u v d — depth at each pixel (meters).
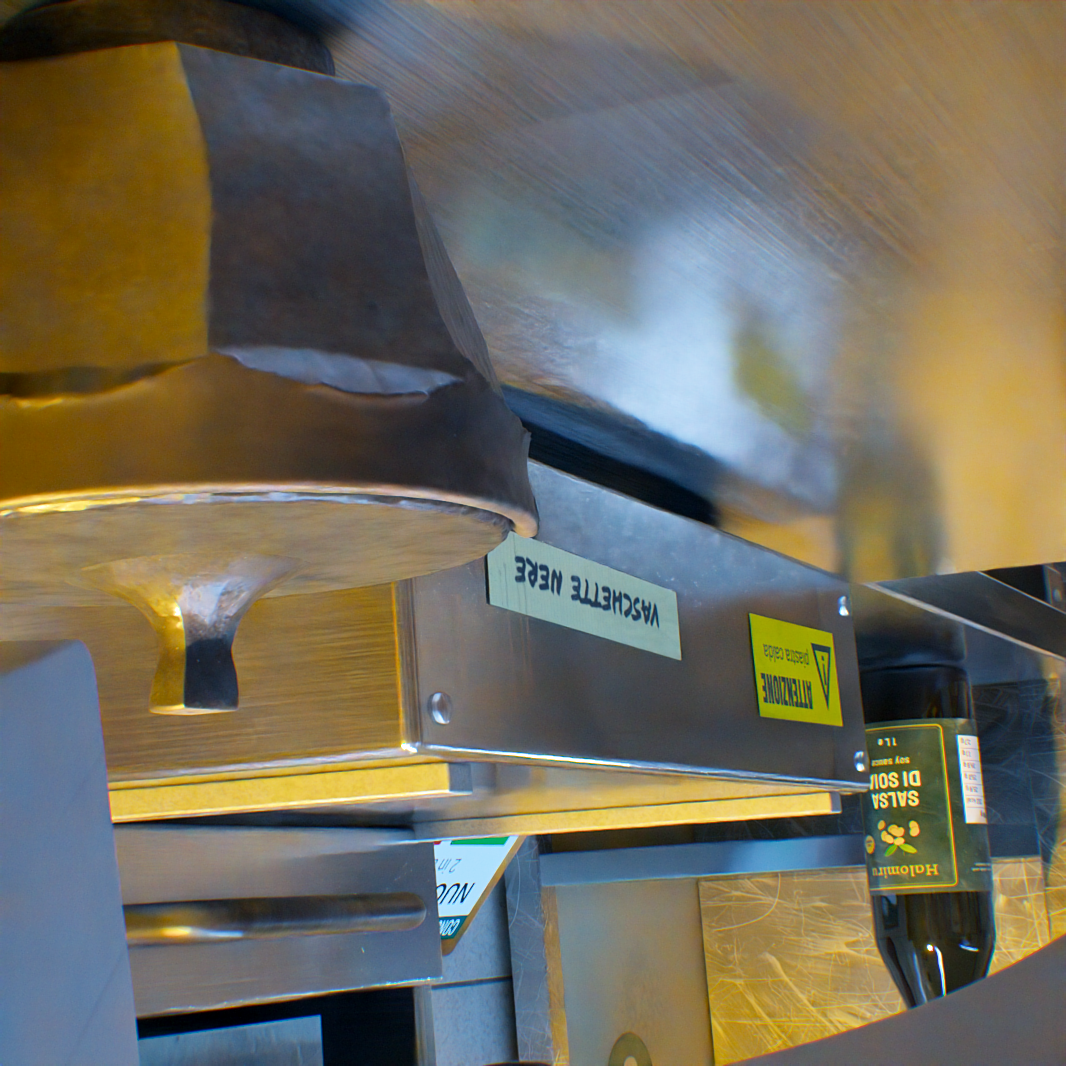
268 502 0.256
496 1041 1.717
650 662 0.586
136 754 0.484
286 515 0.264
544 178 0.367
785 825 2.085
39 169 0.266
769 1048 2.058
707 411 0.550
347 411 0.258
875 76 0.329
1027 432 0.598
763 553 0.690
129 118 0.267
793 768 0.684
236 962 0.672
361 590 0.467
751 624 0.667
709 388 0.525
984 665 1.419
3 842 0.123
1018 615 1.306
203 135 0.264
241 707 0.475
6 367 0.256
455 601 0.484
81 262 0.261
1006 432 0.597
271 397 0.254
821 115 0.345
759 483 0.651
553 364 0.494
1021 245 0.421
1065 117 0.352
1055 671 1.488
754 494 0.668
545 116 0.338
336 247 0.270
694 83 0.328
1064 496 0.702
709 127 0.347
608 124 0.343
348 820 0.747
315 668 0.469
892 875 1.361
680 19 0.304
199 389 0.252
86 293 0.259
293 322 0.262
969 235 0.413
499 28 0.303
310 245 0.268
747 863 1.669
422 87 0.324
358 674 0.465
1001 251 0.425
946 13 0.307
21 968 0.126
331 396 0.257
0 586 0.298
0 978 0.123
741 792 0.705
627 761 0.561
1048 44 0.321
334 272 0.268
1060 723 1.589
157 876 0.641
